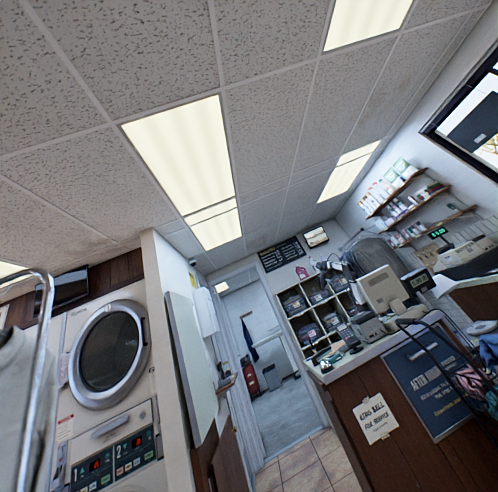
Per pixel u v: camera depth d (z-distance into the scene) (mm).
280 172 2075
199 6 837
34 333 1768
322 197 3109
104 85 918
